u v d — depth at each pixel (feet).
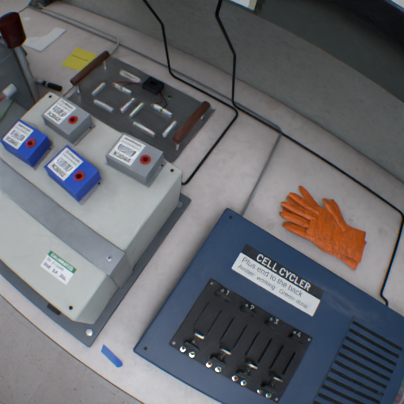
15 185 1.512
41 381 3.913
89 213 1.530
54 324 1.739
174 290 1.620
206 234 2.112
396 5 0.614
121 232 1.518
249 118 2.535
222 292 1.638
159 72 2.603
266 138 2.481
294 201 2.279
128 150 1.582
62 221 1.483
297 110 2.655
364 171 2.514
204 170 2.292
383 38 0.738
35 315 1.737
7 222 1.440
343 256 2.160
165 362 1.467
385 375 1.558
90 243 1.464
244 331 1.549
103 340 1.755
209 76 2.659
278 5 0.837
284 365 1.526
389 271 2.170
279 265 1.748
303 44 2.095
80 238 1.466
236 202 2.231
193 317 1.568
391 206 2.406
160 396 1.673
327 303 1.698
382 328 1.677
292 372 1.515
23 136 1.529
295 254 1.787
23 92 1.953
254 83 2.670
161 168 1.669
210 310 1.594
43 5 2.818
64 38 2.652
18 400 3.713
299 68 2.291
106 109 2.351
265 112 2.586
